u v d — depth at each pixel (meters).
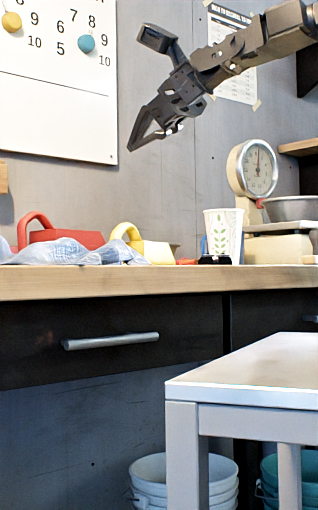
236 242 1.160
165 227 1.621
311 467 1.457
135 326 0.827
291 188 2.005
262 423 0.499
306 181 2.012
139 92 1.583
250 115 1.881
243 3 1.884
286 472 0.922
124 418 1.500
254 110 1.893
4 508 1.278
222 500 1.267
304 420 0.485
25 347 0.714
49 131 1.373
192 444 0.520
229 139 1.810
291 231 1.419
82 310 0.770
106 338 0.741
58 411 1.376
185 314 0.890
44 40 1.376
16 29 1.309
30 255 0.743
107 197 1.497
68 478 1.385
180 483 0.523
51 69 1.384
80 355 0.765
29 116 1.341
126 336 0.762
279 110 1.982
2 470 1.279
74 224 1.429
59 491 1.368
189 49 1.715
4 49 1.308
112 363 0.798
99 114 1.469
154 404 1.567
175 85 0.833
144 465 1.424
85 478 1.416
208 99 1.757
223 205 1.779
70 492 1.387
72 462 1.394
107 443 1.462
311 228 1.335
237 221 1.158
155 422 1.566
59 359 0.744
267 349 0.745
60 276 0.682
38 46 1.364
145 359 0.836
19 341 0.709
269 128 1.942
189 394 0.523
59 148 1.389
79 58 1.438
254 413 0.501
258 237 1.412
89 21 1.463
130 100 1.561
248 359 0.661
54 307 0.743
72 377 0.756
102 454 1.451
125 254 0.838
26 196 1.347
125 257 0.835
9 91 1.311
